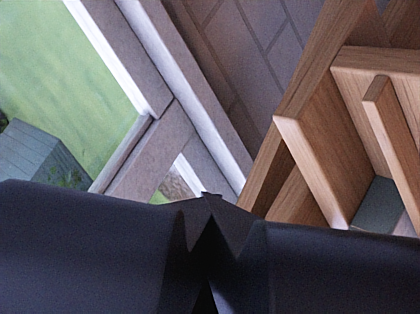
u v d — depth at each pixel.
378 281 0.052
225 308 0.076
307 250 0.053
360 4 0.434
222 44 0.828
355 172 0.451
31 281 0.050
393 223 0.427
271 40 0.888
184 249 0.065
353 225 0.449
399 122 0.383
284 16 0.899
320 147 0.420
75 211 0.054
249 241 0.062
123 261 0.051
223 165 0.869
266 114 0.903
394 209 0.434
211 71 0.822
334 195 0.439
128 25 0.754
